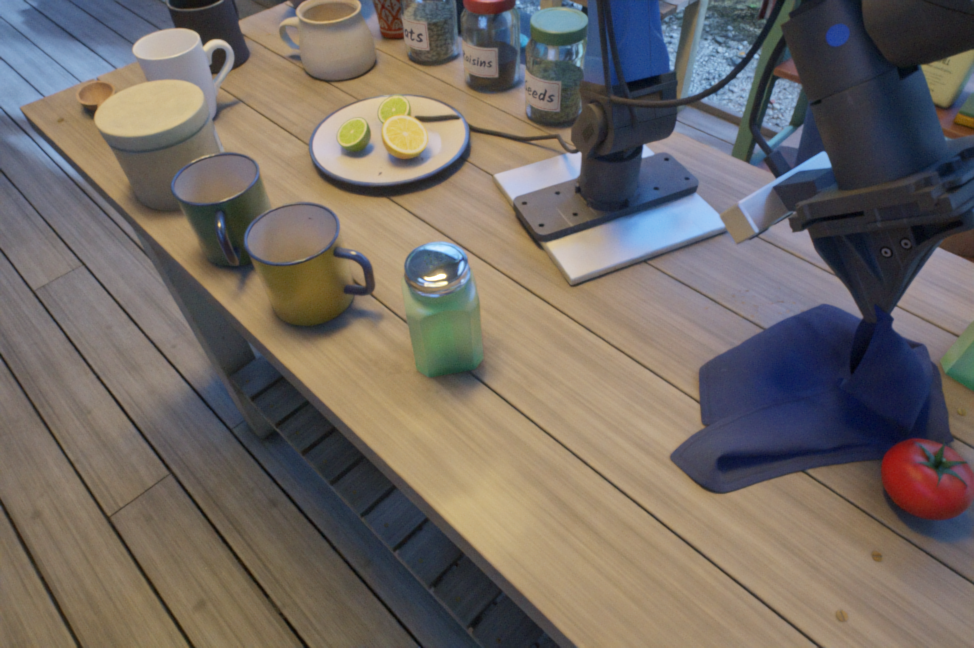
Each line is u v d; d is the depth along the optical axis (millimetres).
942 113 1423
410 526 1053
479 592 981
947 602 435
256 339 612
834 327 558
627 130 587
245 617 1209
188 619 1209
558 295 631
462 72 923
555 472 507
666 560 459
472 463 514
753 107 454
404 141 762
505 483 502
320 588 1240
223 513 1347
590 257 651
